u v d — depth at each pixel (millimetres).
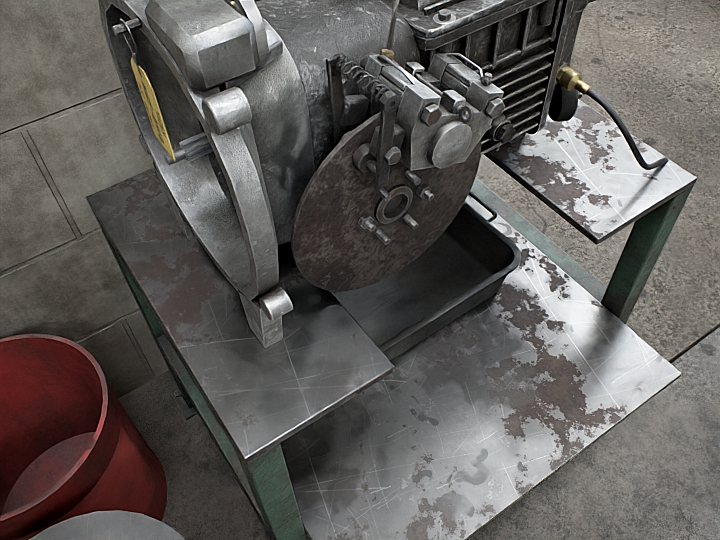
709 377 1333
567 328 1096
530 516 1171
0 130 857
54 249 1024
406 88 579
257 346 748
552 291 1145
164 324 771
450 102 603
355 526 904
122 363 1284
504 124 795
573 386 1028
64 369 1107
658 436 1257
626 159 924
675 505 1175
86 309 1141
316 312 775
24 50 811
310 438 987
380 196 686
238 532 1169
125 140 973
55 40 825
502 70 748
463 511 912
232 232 771
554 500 1187
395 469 953
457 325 1106
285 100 588
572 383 1031
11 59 809
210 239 768
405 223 745
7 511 1193
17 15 782
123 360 1280
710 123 1827
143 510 1109
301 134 622
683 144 1776
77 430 1270
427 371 1053
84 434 1284
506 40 723
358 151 610
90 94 896
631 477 1209
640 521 1159
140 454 1091
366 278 771
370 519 909
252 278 625
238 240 763
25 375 1106
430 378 1044
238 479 963
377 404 1019
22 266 1010
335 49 608
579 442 970
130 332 1241
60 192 966
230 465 976
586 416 995
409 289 1153
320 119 627
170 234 861
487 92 615
